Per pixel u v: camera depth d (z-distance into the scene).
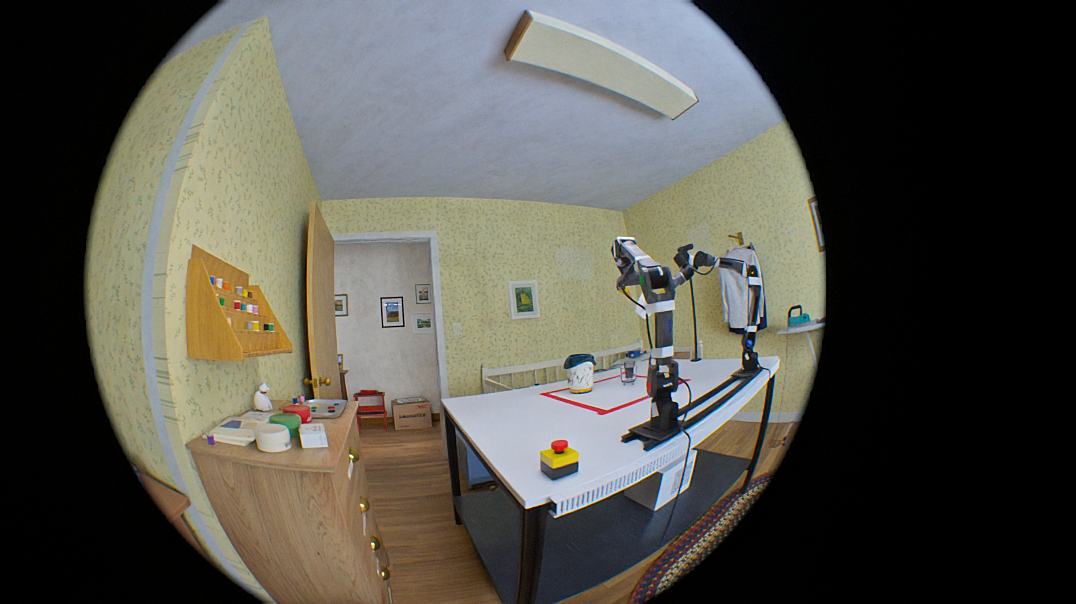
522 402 1.341
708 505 0.658
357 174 2.305
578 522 0.989
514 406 1.286
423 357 4.068
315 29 0.844
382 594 0.568
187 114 0.533
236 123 0.773
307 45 0.930
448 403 1.464
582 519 1.005
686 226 2.448
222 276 0.808
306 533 0.474
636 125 1.676
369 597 0.454
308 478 0.511
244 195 0.969
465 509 1.287
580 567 0.654
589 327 3.082
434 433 3.342
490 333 2.839
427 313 4.149
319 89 1.270
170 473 0.382
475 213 2.989
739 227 1.759
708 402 0.716
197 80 0.547
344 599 0.432
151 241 0.477
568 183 2.714
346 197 2.696
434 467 2.352
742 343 0.810
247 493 0.460
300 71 1.091
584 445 0.718
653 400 0.655
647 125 1.649
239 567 0.356
